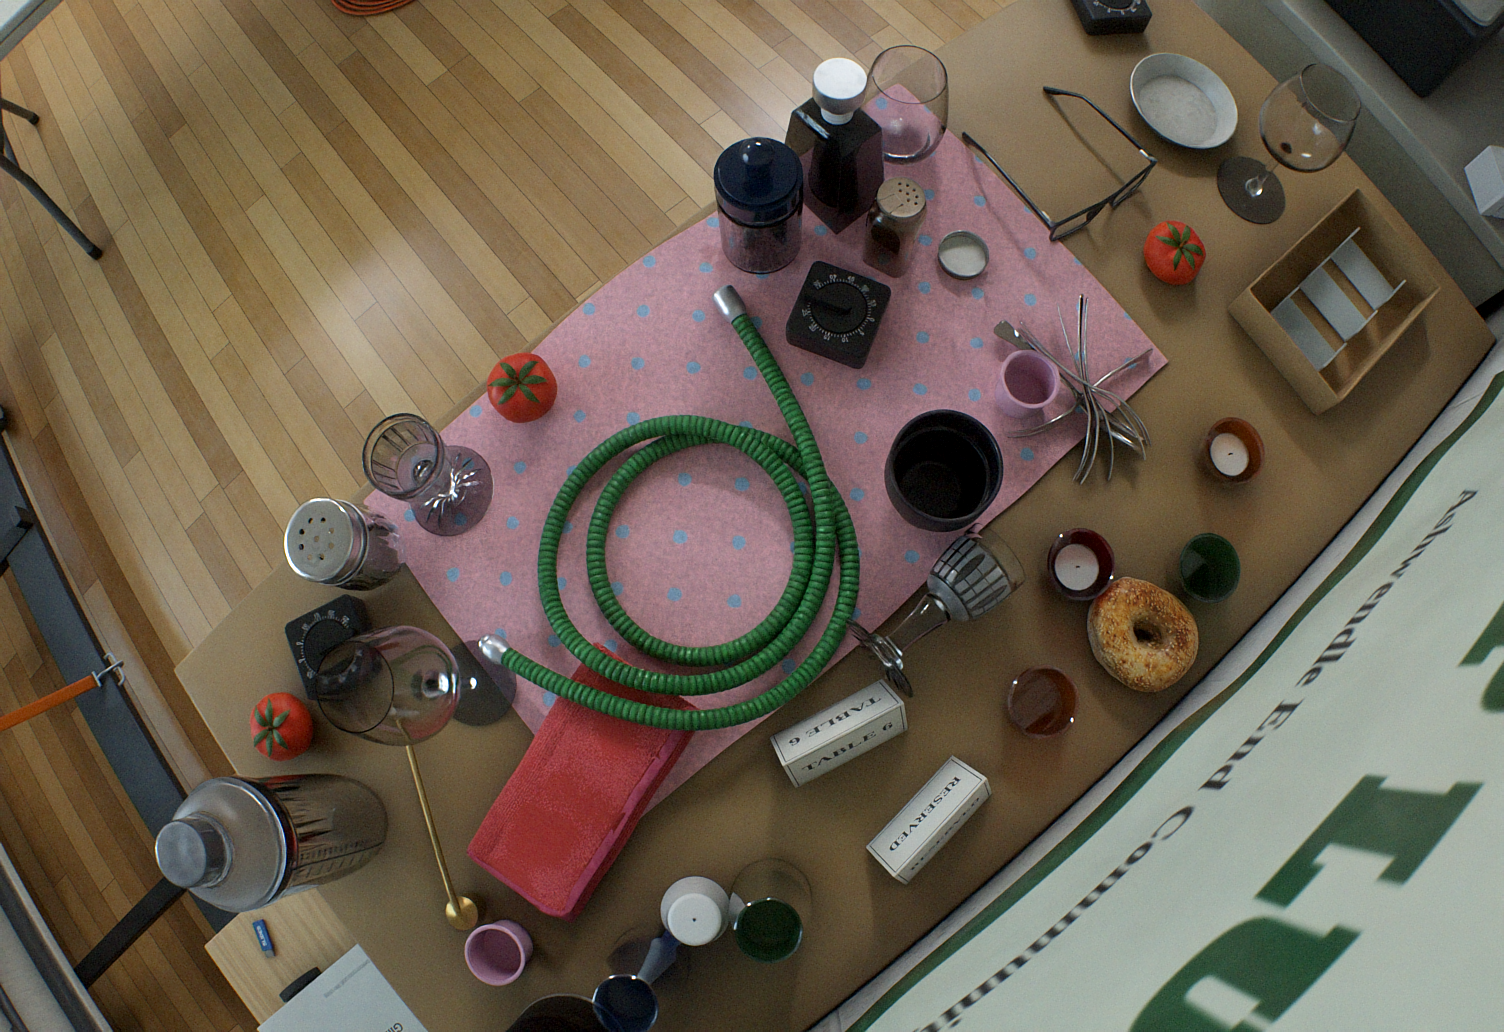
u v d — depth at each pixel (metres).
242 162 1.870
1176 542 0.846
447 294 1.822
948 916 0.813
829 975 0.802
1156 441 0.857
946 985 0.532
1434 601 0.436
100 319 1.829
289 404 1.797
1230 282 0.877
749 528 0.845
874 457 0.852
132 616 1.747
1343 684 0.458
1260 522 0.848
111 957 1.489
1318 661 0.513
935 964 0.578
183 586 1.754
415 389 1.798
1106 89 0.904
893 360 0.863
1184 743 0.586
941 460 0.843
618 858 0.815
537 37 1.897
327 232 1.843
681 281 0.873
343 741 0.827
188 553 1.762
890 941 0.806
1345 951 0.270
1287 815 0.387
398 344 1.810
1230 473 0.835
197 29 1.927
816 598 0.819
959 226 0.879
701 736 0.824
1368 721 0.396
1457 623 0.392
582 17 1.903
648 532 0.845
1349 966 0.261
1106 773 0.829
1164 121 0.896
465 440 0.856
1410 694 0.381
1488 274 0.952
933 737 0.827
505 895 0.811
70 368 1.816
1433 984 0.218
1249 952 0.320
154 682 1.731
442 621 0.840
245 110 1.889
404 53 1.898
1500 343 0.862
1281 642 0.600
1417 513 0.578
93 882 1.679
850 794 0.821
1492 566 0.402
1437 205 0.956
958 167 0.887
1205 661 0.833
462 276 1.826
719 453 0.853
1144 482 0.853
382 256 1.834
